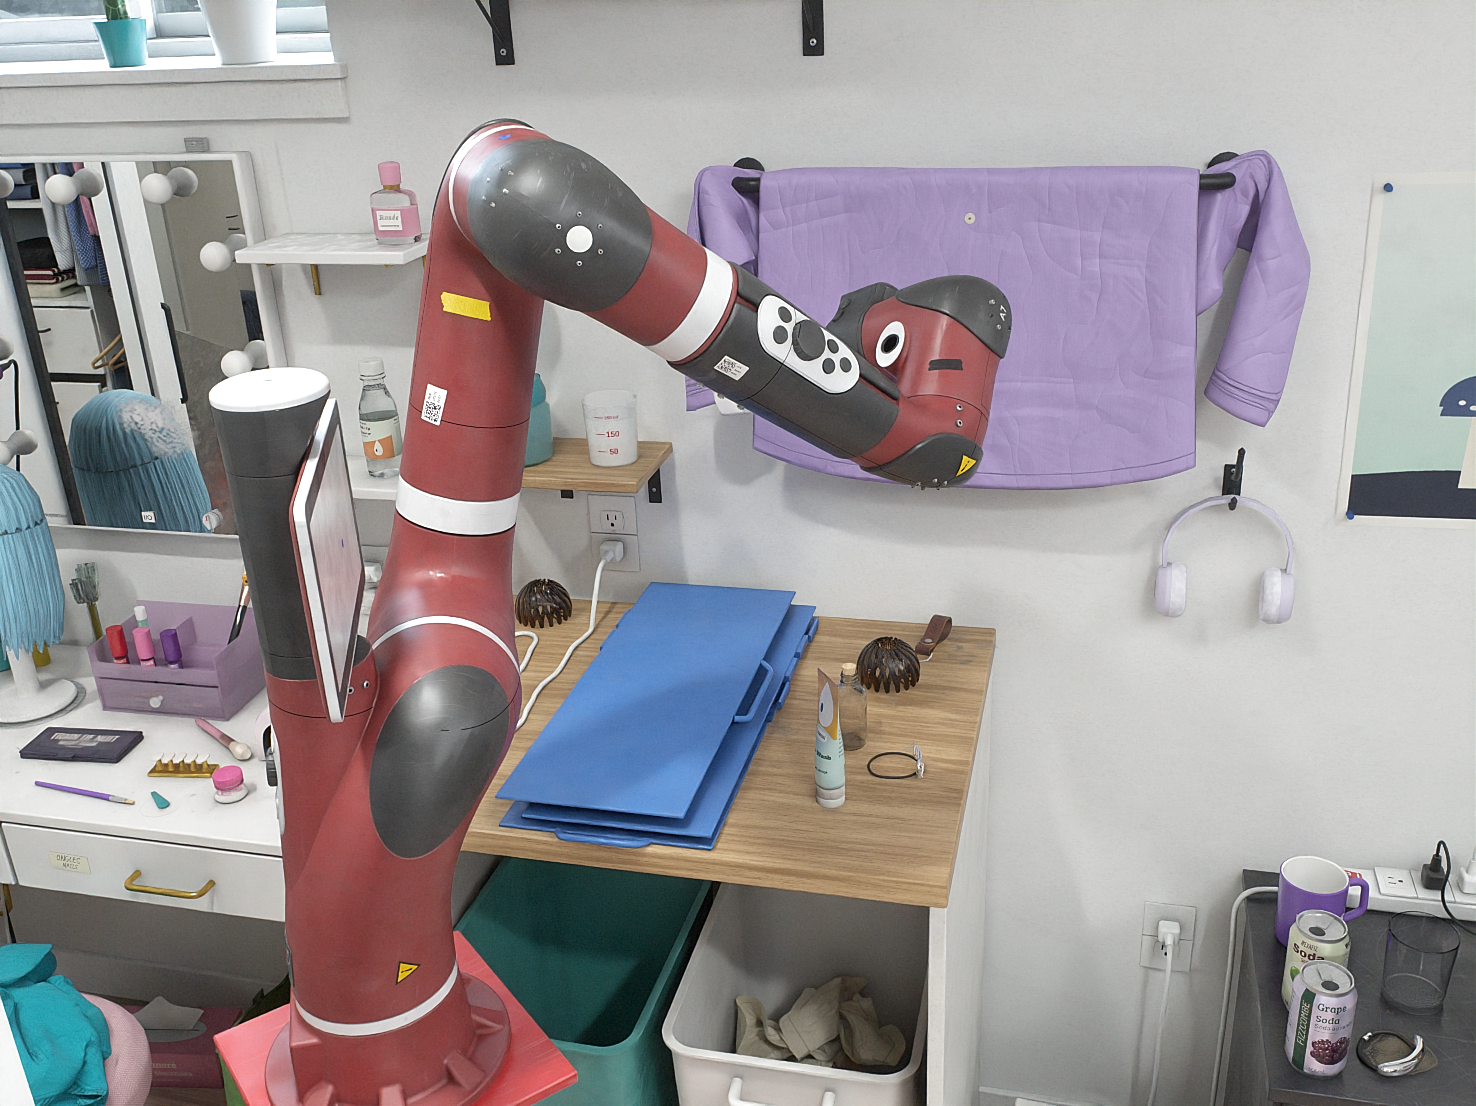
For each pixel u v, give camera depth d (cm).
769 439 177.2
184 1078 240.3
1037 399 166.8
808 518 190.2
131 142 193.3
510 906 202.9
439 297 115.2
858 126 168.2
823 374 109.8
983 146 165.5
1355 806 186.8
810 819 148.9
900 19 162.3
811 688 175.1
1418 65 151.0
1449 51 149.8
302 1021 116.3
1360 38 151.4
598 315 103.0
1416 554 171.6
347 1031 113.7
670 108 172.9
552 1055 122.0
